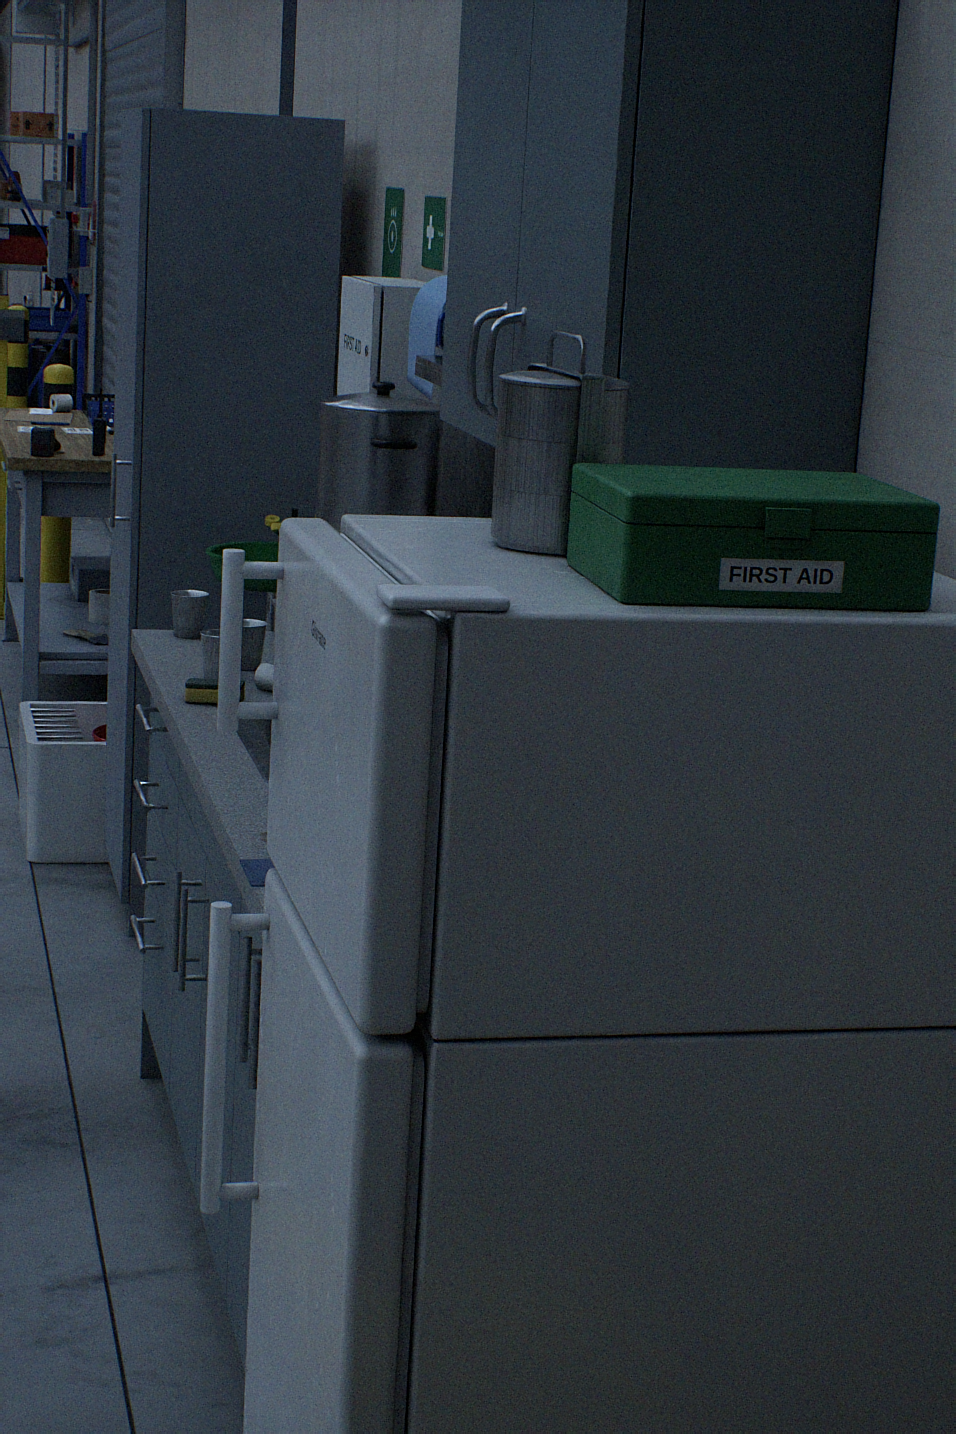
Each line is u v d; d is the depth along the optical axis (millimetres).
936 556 2491
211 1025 2527
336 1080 2130
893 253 2603
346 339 4938
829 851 2095
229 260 5408
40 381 14006
